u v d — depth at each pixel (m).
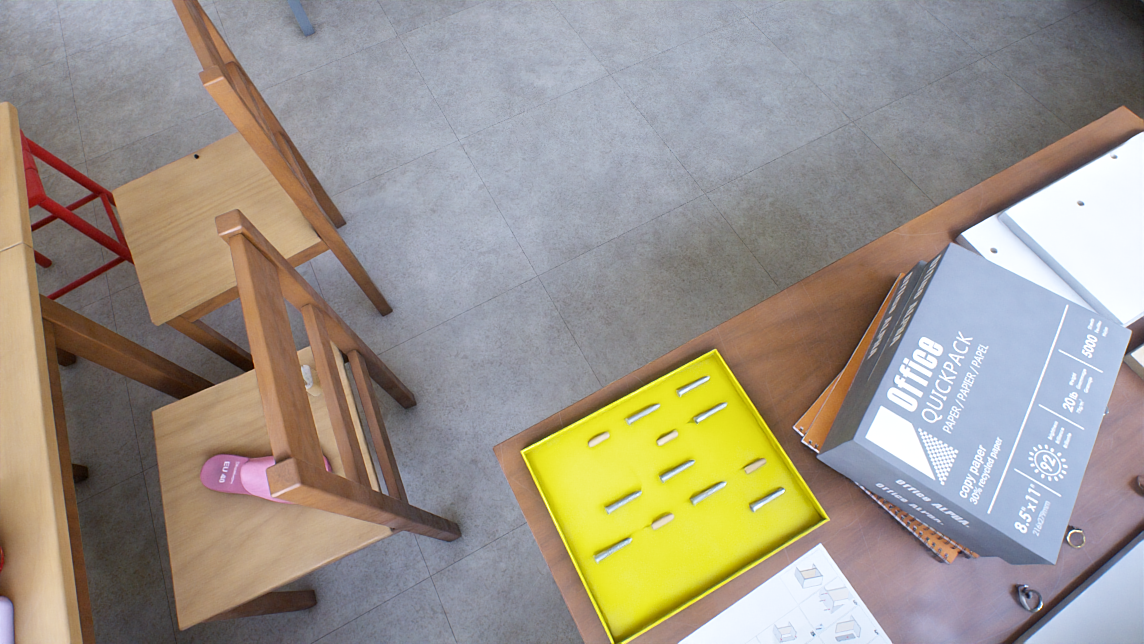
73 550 0.793
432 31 2.184
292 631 1.329
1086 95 1.916
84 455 1.530
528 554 1.381
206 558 0.984
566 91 2.019
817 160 1.846
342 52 2.157
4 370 0.825
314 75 2.111
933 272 0.700
